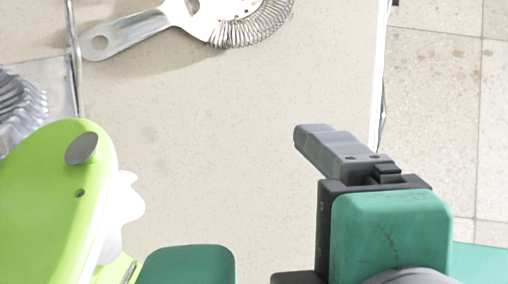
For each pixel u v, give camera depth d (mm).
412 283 510
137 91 924
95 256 729
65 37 940
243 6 947
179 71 932
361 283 532
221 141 910
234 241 878
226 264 538
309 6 960
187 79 930
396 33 2012
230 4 948
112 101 920
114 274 853
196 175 898
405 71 1984
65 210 736
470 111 1959
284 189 896
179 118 916
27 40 938
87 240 725
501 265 1711
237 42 935
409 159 1920
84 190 742
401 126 1943
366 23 956
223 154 906
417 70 1985
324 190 558
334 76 936
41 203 753
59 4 952
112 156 772
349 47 947
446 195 1898
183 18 943
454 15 2031
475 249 1719
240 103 923
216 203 890
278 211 889
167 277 525
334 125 919
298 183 899
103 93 922
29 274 715
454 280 520
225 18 943
